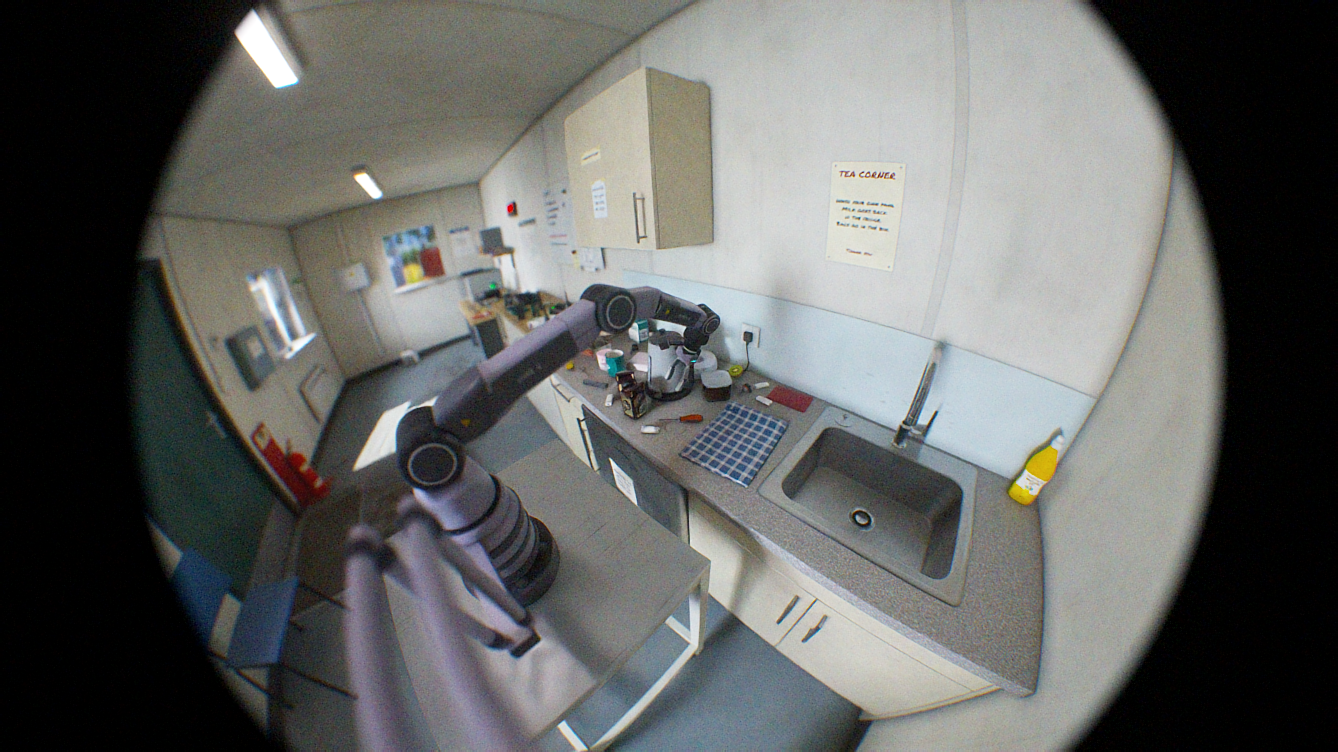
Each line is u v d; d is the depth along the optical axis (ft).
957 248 1.839
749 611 2.907
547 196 6.595
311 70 1.349
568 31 2.674
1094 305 1.104
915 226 2.034
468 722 0.171
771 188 2.884
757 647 3.172
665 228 3.134
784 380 3.705
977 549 1.482
